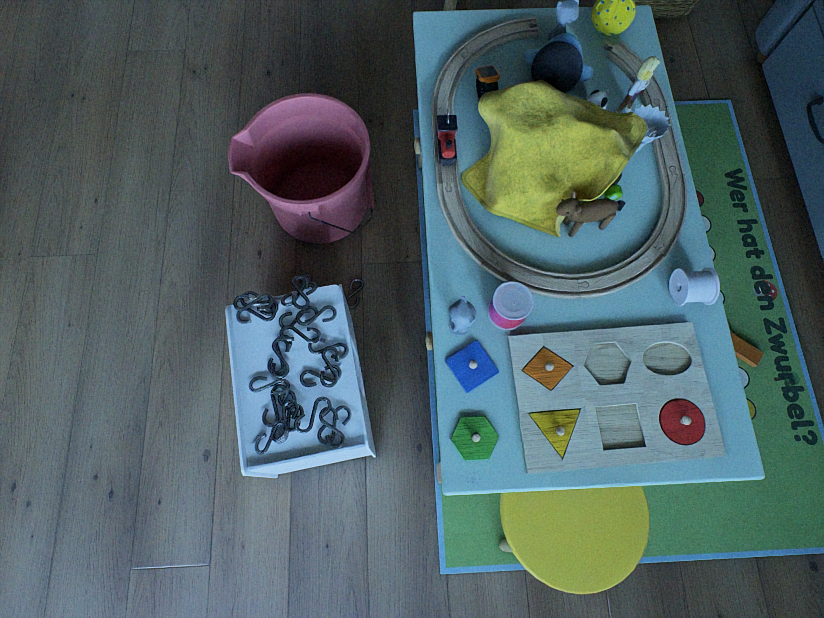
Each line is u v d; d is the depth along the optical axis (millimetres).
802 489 1269
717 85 1645
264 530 1232
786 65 1500
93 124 1571
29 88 1608
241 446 1014
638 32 1084
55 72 1628
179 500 1250
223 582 1197
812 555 1230
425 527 1238
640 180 976
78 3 1715
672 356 869
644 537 970
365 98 1613
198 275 1427
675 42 1695
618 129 913
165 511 1242
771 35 1545
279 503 1250
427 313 1395
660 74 1052
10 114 1579
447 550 1218
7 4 1709
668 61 1671
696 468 818
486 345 875
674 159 977
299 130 1391
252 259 1443
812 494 1266
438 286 906
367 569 1209
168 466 1273
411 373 1351
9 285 1411
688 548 1225
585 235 940
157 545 1219
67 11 1703
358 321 1392
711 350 877
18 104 1590
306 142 1442
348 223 1408
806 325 1405
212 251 1449
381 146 1560
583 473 814
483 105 928
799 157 1466
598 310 896
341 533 1232
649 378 852
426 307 1400
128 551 1214
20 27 1680
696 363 861
